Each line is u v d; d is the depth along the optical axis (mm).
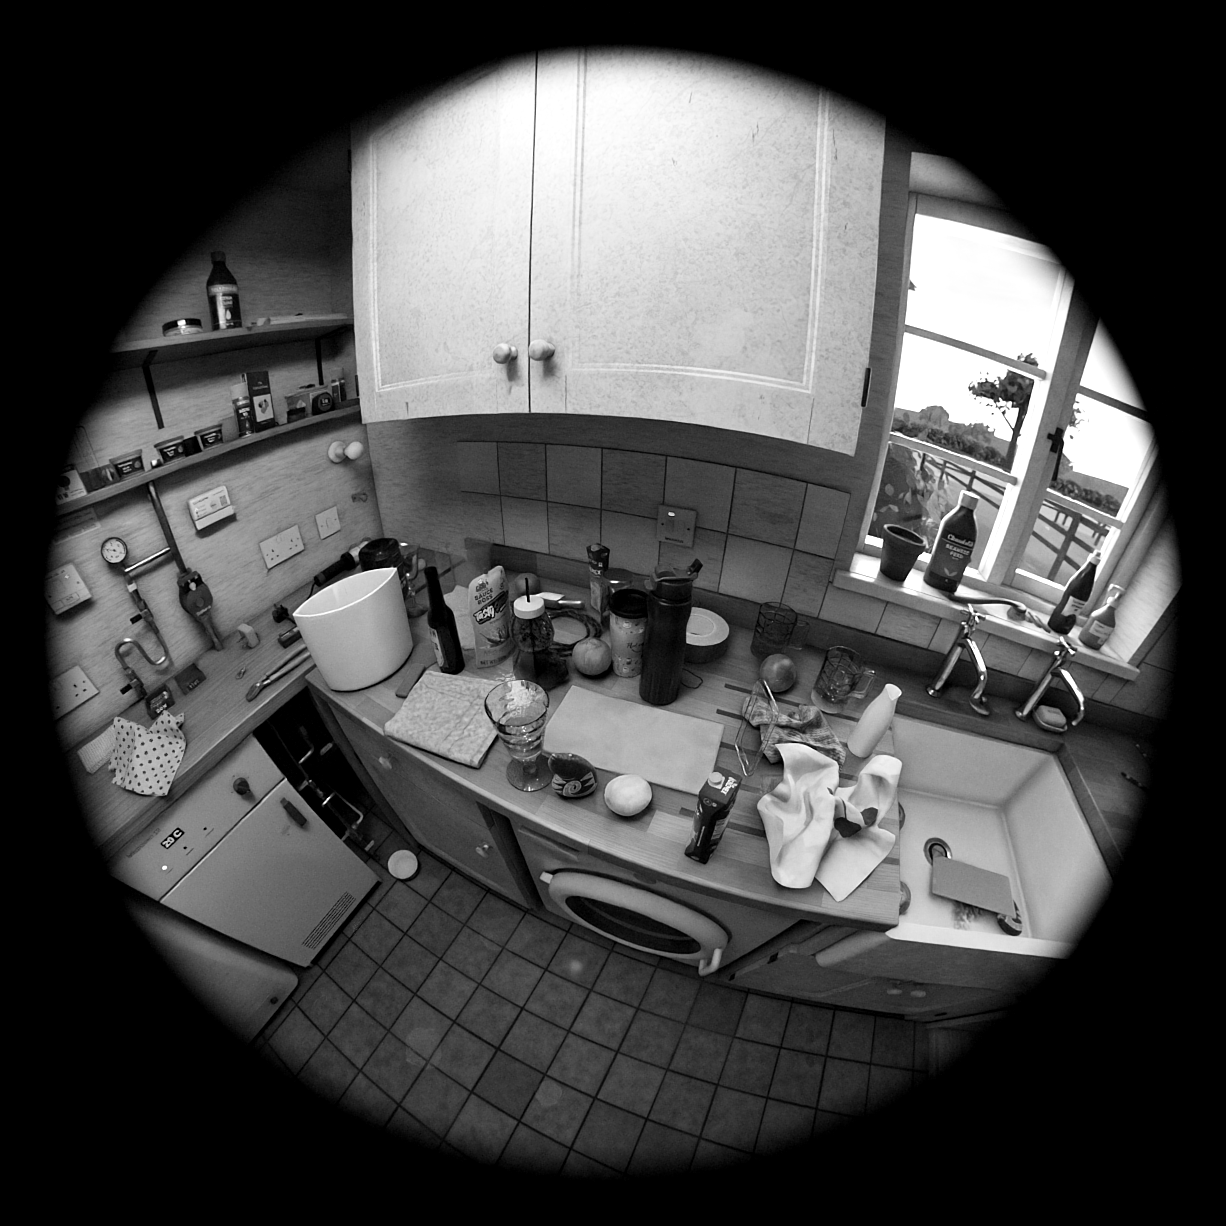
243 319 680
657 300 418
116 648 503
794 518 781
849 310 326
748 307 381
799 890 432
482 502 1092
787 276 340
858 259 286
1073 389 443
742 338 407
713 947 646
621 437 853
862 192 238
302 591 1052
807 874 414
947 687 757
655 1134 518
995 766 668
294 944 715
